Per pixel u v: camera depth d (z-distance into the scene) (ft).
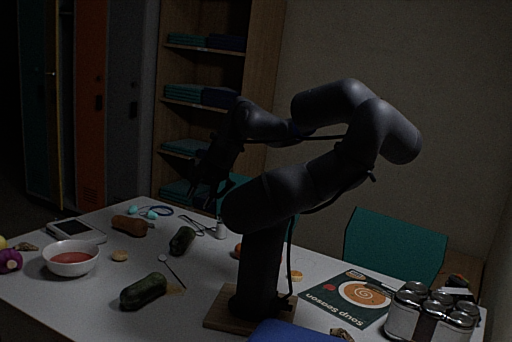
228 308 3.515
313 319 3.673
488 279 6.153
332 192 2.804
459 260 7.832
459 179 7.815
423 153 7.940
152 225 4.872
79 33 8.545
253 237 3.227
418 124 7.804
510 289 3.604
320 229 9.360
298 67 8.384
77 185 10.015
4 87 19.104
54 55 8.634
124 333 3.120
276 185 2.663
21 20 9.138
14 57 18.188
